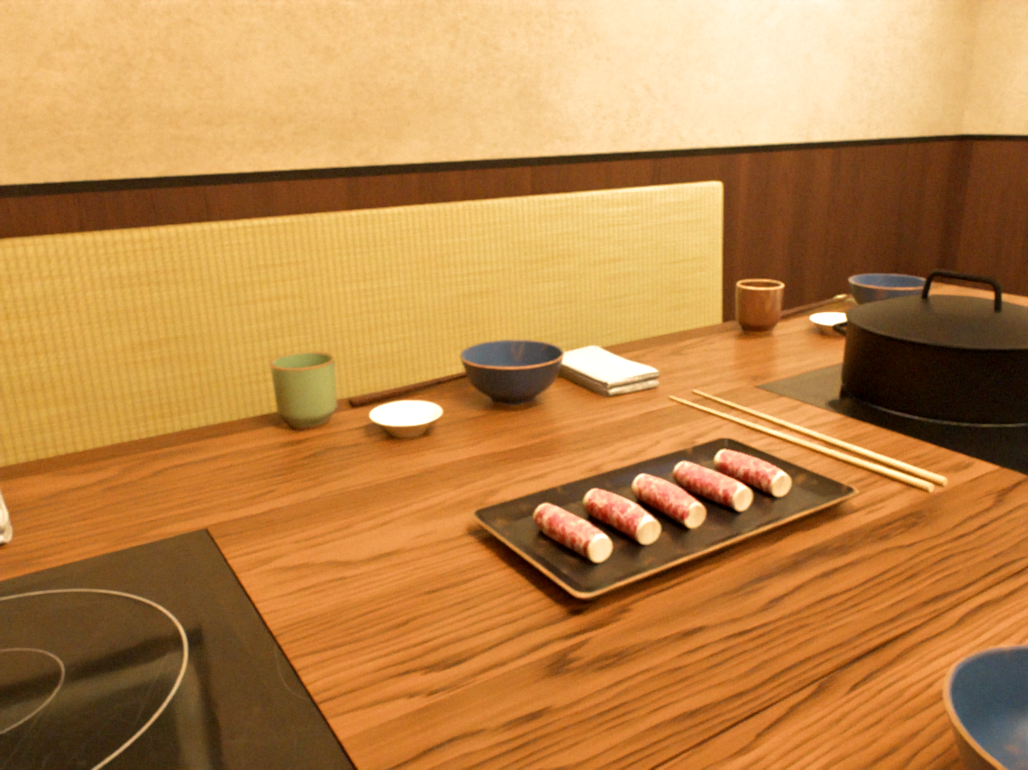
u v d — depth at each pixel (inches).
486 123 67.47
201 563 25.87
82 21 51.21
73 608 23.62
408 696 19.74
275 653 21.43
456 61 64.78
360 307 63.41
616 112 73.96
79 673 20.82
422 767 17.58
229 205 58.48
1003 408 35.22
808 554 25.63
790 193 88.39
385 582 24.59
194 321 57.22
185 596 24.09
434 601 23.58
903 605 22.91
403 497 30.04
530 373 37.38
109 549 26.84
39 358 52.69
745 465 29.65
